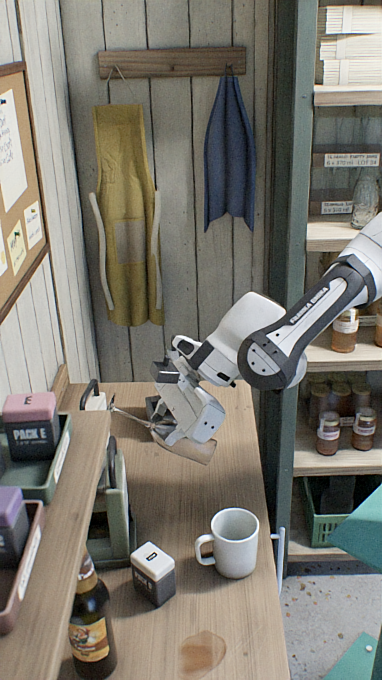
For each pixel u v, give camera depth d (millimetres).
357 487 2376
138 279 1996
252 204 1874
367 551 1279
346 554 2094
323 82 1515
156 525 1179
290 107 1766
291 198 1532
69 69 1762
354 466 1917
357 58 1494
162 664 918
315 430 2089
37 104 1449
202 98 1798
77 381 1847
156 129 1840
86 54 1744
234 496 1245
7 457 825
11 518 621
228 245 2008
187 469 1325
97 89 1788
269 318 1091
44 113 1514
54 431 799
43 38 1511
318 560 2108
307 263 2035
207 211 1905
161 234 1992
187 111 1816
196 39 1724
